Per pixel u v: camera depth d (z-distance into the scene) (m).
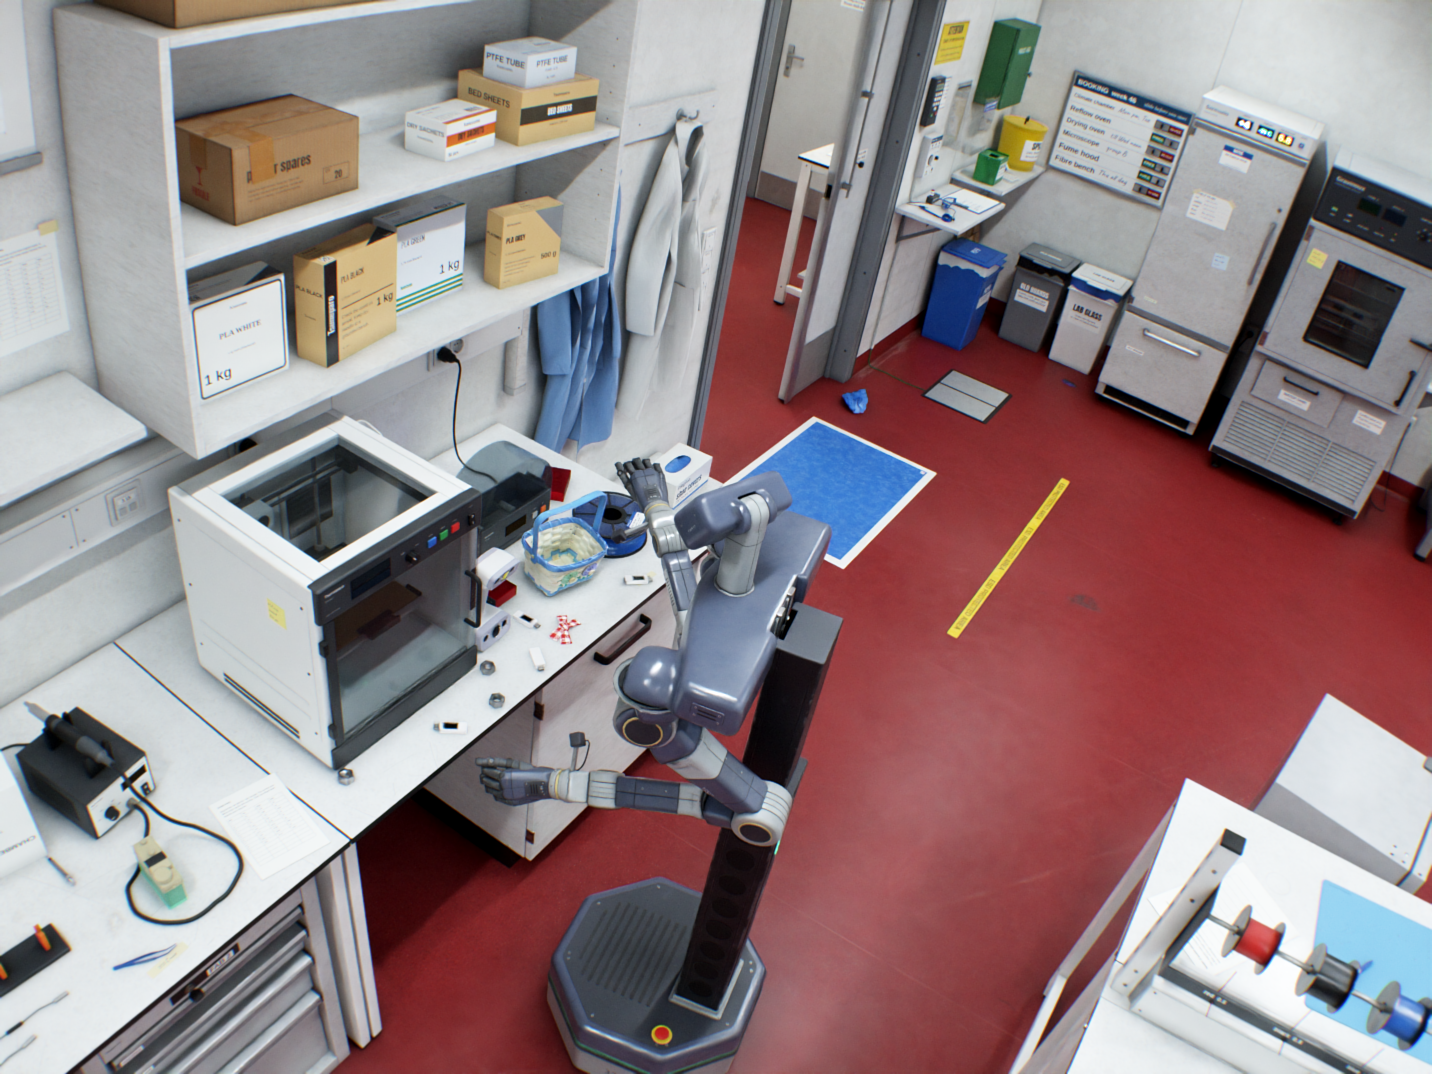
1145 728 3.875
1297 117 5.042
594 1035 2.395
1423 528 5.507
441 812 3.065
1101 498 5.132
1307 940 2.084
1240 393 5.296
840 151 4.588
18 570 1.857
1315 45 4.981
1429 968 2.046
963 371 5.974
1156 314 5.500
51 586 2.027
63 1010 1.564
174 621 2.313
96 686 2.122
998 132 6.023
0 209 1.592
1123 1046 1.842
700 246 3.491
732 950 2.297
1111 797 3.572
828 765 3.507
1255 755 3.841
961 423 5.488
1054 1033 2.242
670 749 1.766
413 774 2.105
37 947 1.628
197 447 1.807
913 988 2.881
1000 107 5.358
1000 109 5.372
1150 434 5.769
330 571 1.830
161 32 1.408
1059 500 5.051
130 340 1.780
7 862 1.719
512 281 2.495
